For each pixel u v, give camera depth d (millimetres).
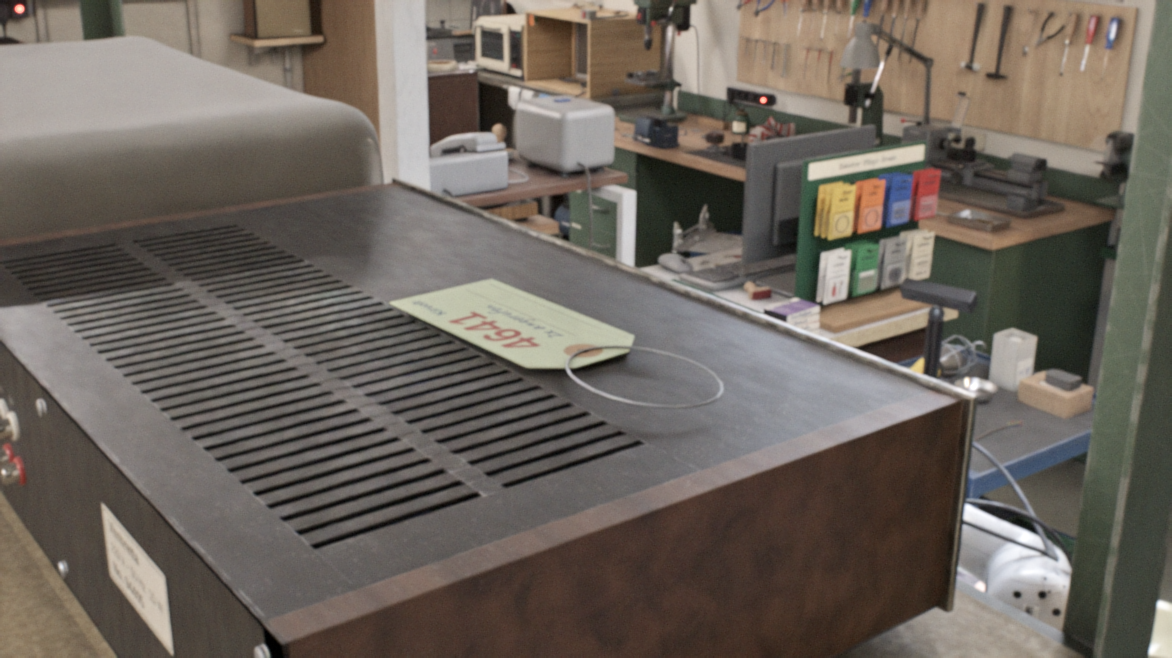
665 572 395
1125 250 453
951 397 471
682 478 406
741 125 5812
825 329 2889
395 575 348
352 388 474
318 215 710
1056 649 490
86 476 445
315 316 551
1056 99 4679
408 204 735
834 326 2866
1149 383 423
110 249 643
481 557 358
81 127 748
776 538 424
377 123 4086
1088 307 4662
